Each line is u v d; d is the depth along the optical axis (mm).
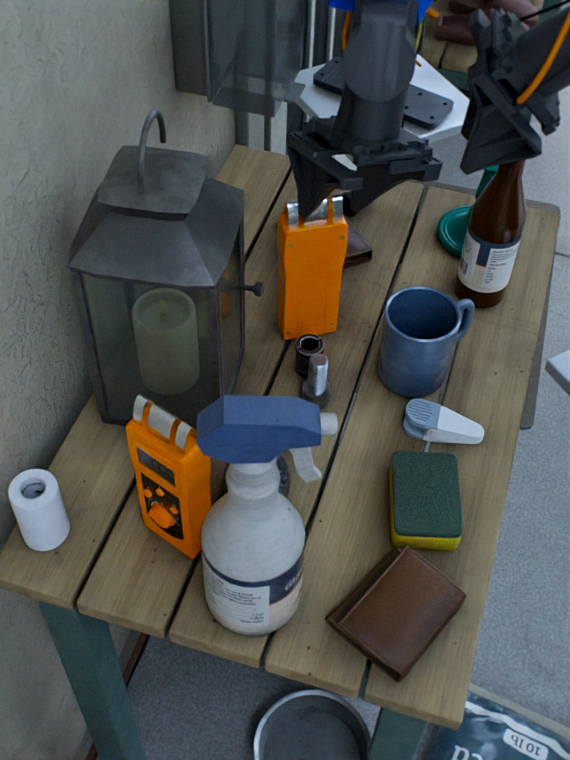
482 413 1015
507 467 972
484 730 1464
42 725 1221
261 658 844
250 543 746
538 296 1130
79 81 870
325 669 830
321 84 1357
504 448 987
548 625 1663
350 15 810
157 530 902
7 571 881
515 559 1745
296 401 669
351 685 821
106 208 812
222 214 842
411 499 906
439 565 898
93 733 1249
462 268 1088
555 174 2467
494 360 1064
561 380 1034
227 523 748
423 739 1531
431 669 833
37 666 1149
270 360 1054
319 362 968
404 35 718
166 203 785
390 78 737
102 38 893
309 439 667
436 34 2612
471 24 804
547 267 1163
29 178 825
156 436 784
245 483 701
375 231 1195
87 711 1184
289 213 940
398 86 739
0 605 996
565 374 1030
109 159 978
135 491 940
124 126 994
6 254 820
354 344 1073
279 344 1070
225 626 845
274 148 1519
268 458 683
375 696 817
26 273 864
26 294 875
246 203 1222
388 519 928
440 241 1181
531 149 823
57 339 966
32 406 949
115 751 1282
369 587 868
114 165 816
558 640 1646
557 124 815
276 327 1086
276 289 1125
